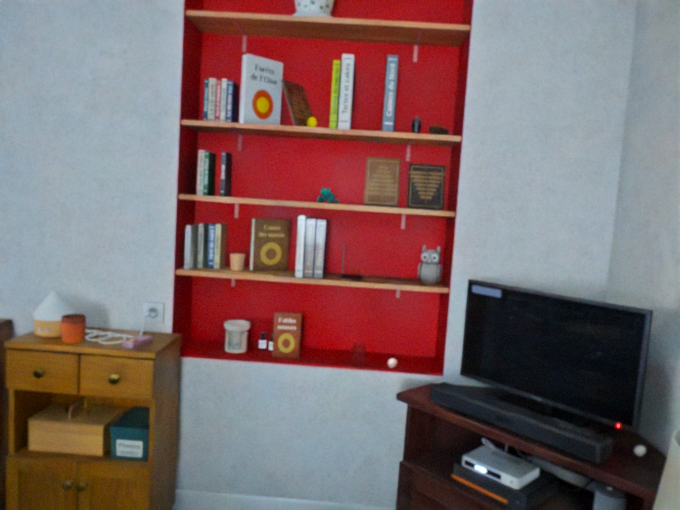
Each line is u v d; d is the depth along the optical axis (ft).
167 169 6.915
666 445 5.336
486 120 6.723
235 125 6.875
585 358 5.631
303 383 7.098
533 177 6.764
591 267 6.836
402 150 7.553
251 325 7.846
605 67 6.618
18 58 6.857
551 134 6.711
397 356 7.680
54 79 6.865
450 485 6.090
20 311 7.148
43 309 6.385
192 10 7.038
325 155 7.597
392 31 6.915
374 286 6.993
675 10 5.685
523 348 6.157
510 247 6.850
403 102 7.496
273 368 7.093
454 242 6.872
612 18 6.565
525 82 6.667
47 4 6.786
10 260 7.092
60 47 6.827
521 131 6.720
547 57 6.632
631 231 6.325
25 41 6.835
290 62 7.502
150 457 6.302
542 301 5.979
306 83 7.519
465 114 6.723
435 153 7.541
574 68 6.632
